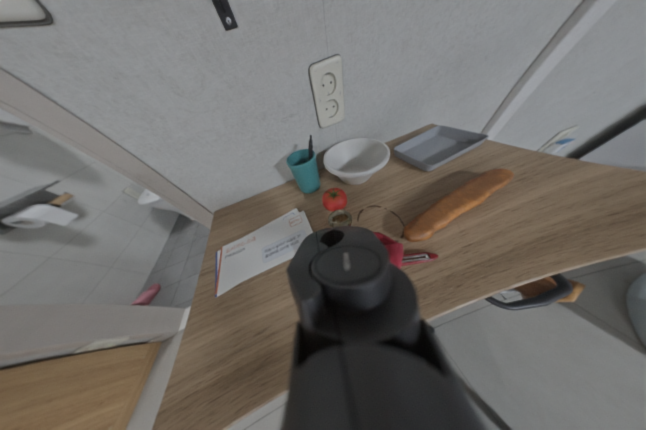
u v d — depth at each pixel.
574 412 0.587
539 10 0.386
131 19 0.220
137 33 0.227
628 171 0.268
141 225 1.463
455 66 0.399
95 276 1.109
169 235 1.665
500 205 0.270
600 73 0.600
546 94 0.584
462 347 0.689
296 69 0.297
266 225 0.365
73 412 0.712
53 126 0.263
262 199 0.439
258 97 0.307
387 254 0.082
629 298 0.713
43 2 0.206
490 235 0.243
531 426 0.578
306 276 0.075
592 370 0.627
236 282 0.286
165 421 0.200
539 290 0.638
